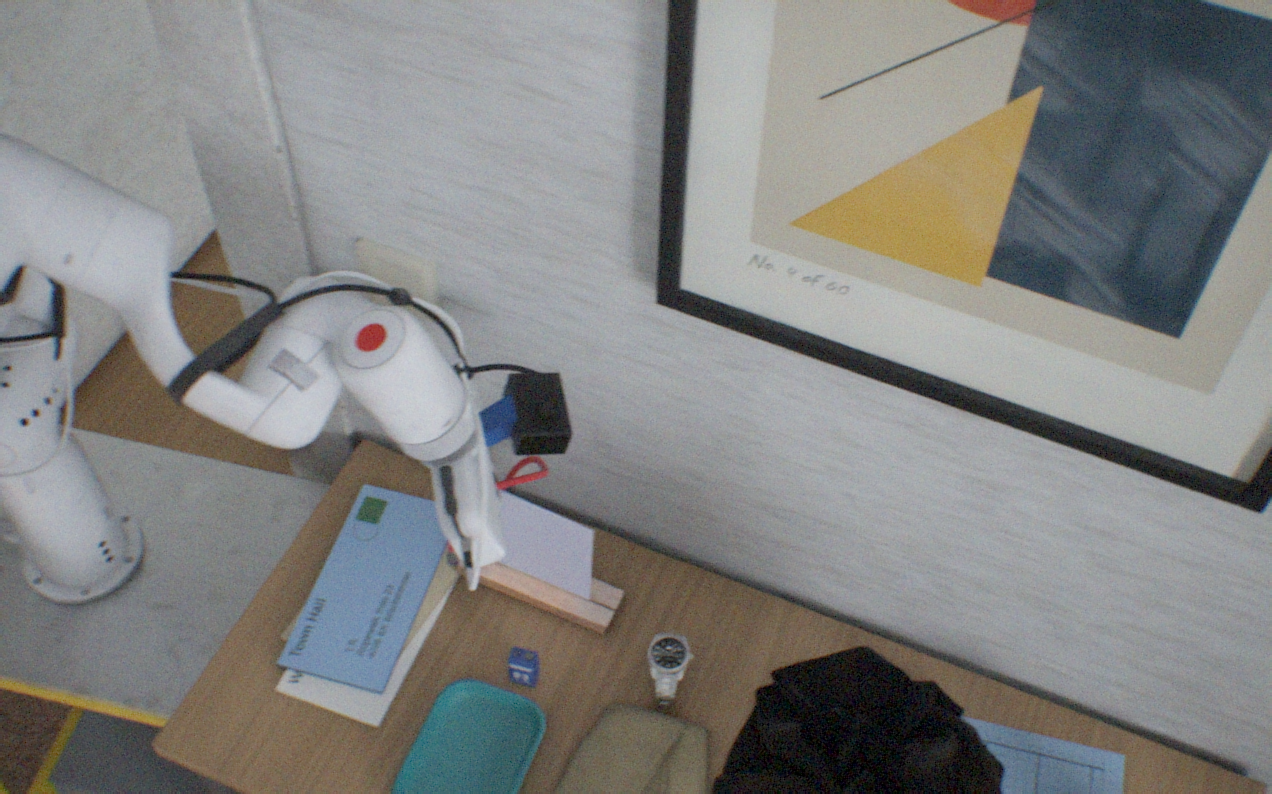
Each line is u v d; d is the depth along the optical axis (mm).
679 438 1384
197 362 1100
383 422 1168
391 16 1118
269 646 1449
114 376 2659
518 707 1403
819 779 1338
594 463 1479
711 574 1510
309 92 1226
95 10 2343
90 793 1930
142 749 1958
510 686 1428
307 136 1272
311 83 1216
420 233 1310
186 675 1520
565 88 1099
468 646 1453
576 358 1355
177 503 1648
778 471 1358
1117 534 1225
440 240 1305
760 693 1421
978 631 1421
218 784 1464
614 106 1092
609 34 1041
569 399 1411
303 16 1159
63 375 1414
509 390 1253
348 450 1643
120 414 2607
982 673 1475
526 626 1468
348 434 1616
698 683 1434
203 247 2857
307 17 1158
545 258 1263
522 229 1246
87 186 1104
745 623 1476
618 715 1388
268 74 1223
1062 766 1387
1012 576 1330
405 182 1264
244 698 1414
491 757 1378
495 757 1378
